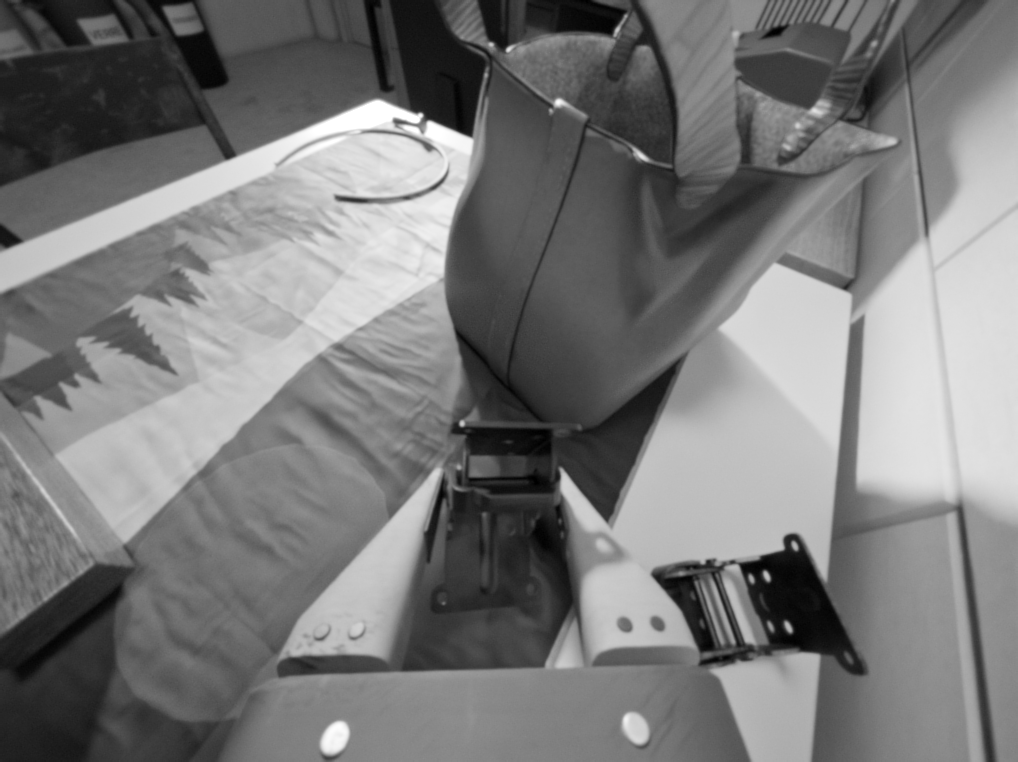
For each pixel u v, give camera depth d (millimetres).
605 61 260
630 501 253
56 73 517
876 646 209
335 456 250
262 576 208
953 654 175
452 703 87
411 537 140
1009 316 240
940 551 204
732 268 185
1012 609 164
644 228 174
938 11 742
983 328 254
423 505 158
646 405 298
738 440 289
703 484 266
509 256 228
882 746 182
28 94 507
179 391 265
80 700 174
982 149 362
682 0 90
